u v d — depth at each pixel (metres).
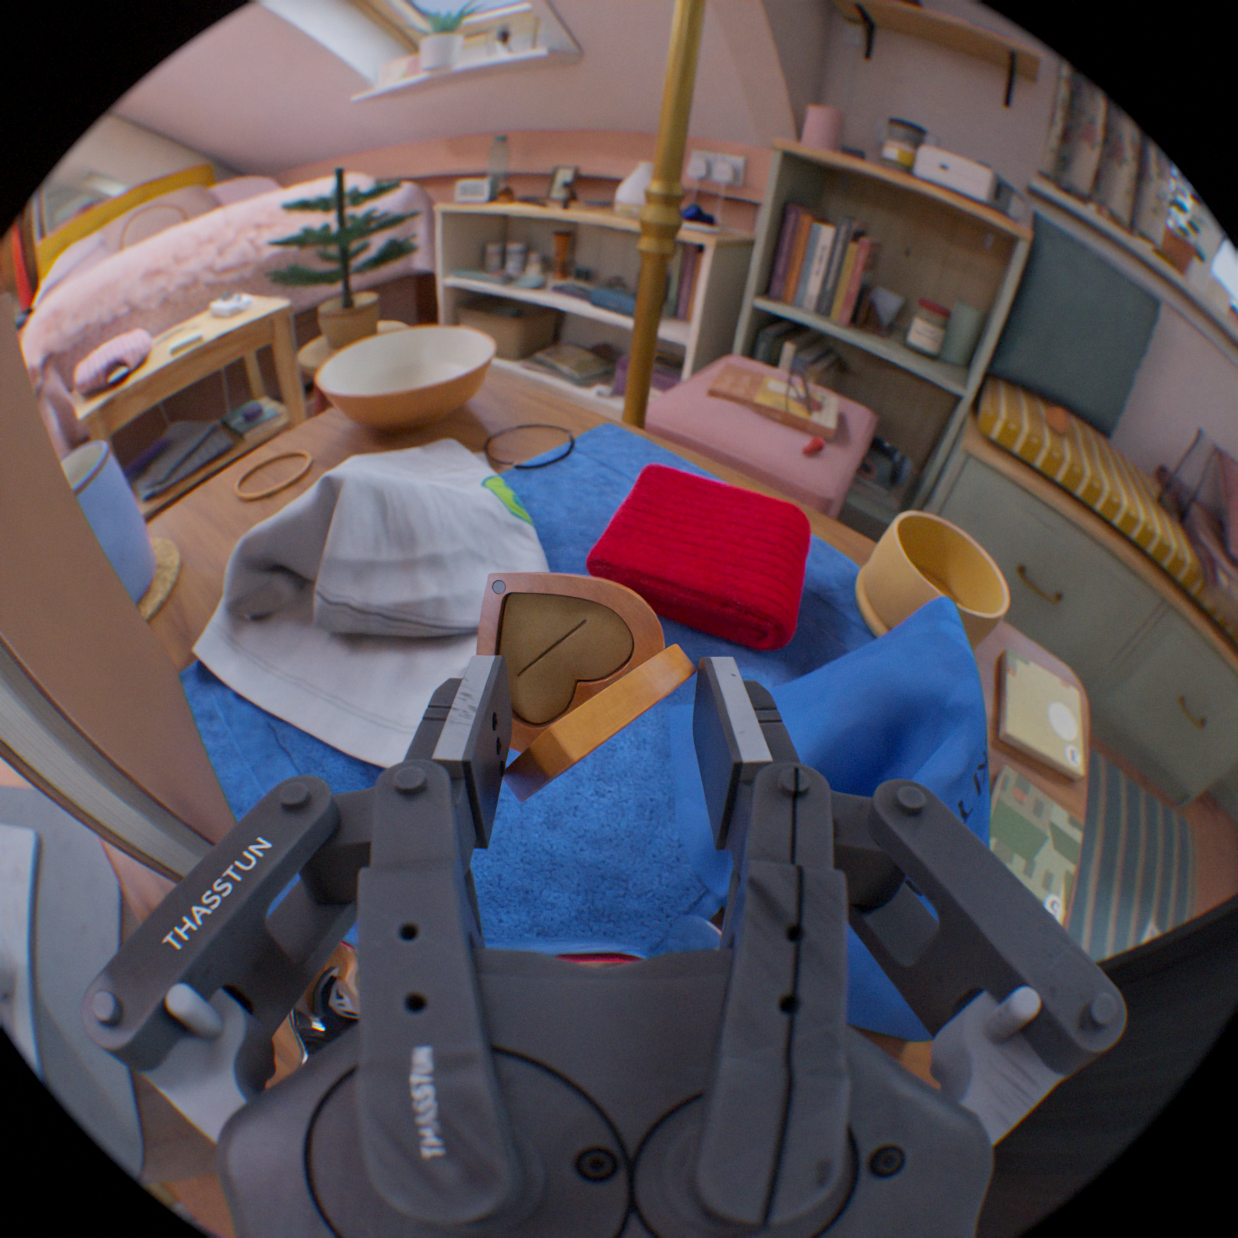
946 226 0.822
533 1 0.533
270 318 0.870
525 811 0.208
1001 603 0.259
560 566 0.296
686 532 0.275
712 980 0.052
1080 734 0.248
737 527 0.274
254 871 0.058
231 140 1.306
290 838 0.065
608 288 1.185
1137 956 0.246
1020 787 0.224
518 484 0.342
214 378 1.148
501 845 0.197
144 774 0.112
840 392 1.289
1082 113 0.338
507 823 0.204
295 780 0.075
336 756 0.212
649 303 0.469
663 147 0.343
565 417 0.412
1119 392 0.715
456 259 1.367
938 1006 0.057
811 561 0.321
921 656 0.171
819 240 0.853
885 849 0.071
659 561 0.259
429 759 0.090
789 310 0.954
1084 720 0.265
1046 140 0.463
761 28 0.492
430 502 0.252
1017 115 0.491
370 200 0.896
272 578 0.251
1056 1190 0.070
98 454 0.210
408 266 1.440
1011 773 0.229
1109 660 0.773
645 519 0.279
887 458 1.234
